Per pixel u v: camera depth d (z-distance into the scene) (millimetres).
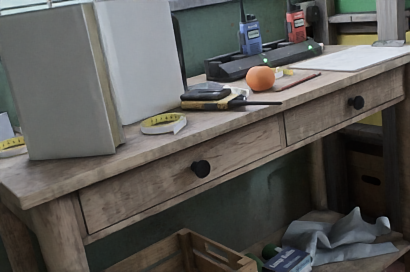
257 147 979
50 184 690
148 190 833
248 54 1286
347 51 1350
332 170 1808
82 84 752
